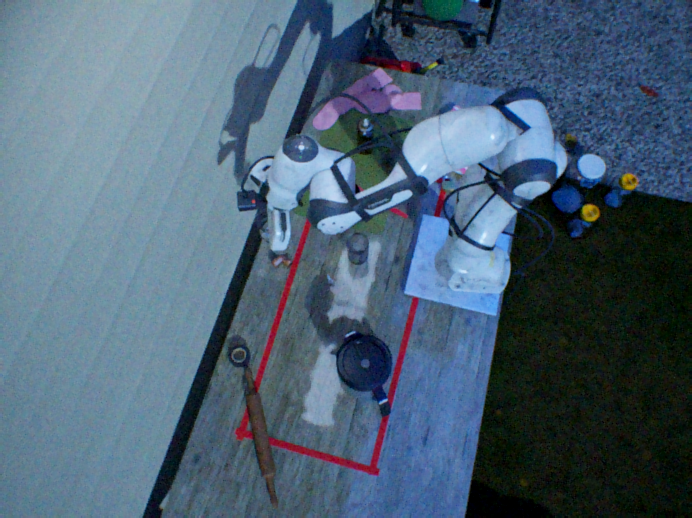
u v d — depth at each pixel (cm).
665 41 303.9
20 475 95.3
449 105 198.7
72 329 99.3
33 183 81.8
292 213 183.2
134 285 119.2
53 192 87.5
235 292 185.1
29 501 98.6
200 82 127.1
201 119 130.4
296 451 153.5
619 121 283.9
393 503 147.6
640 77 294.6
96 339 108.3
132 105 101.9
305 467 151.8
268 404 158.9
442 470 150.4
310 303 170.6
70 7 80.8
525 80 296.2
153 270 125.1
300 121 213.8
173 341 144.4
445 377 160.3
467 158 105.7
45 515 105.2
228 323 187.3
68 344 100.9
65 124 85.7
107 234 103.8
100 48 89.8
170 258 133.3
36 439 97.5
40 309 91.1
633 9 313.8
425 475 150.1
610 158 275.3
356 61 295.9
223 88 140.2
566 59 301.0
